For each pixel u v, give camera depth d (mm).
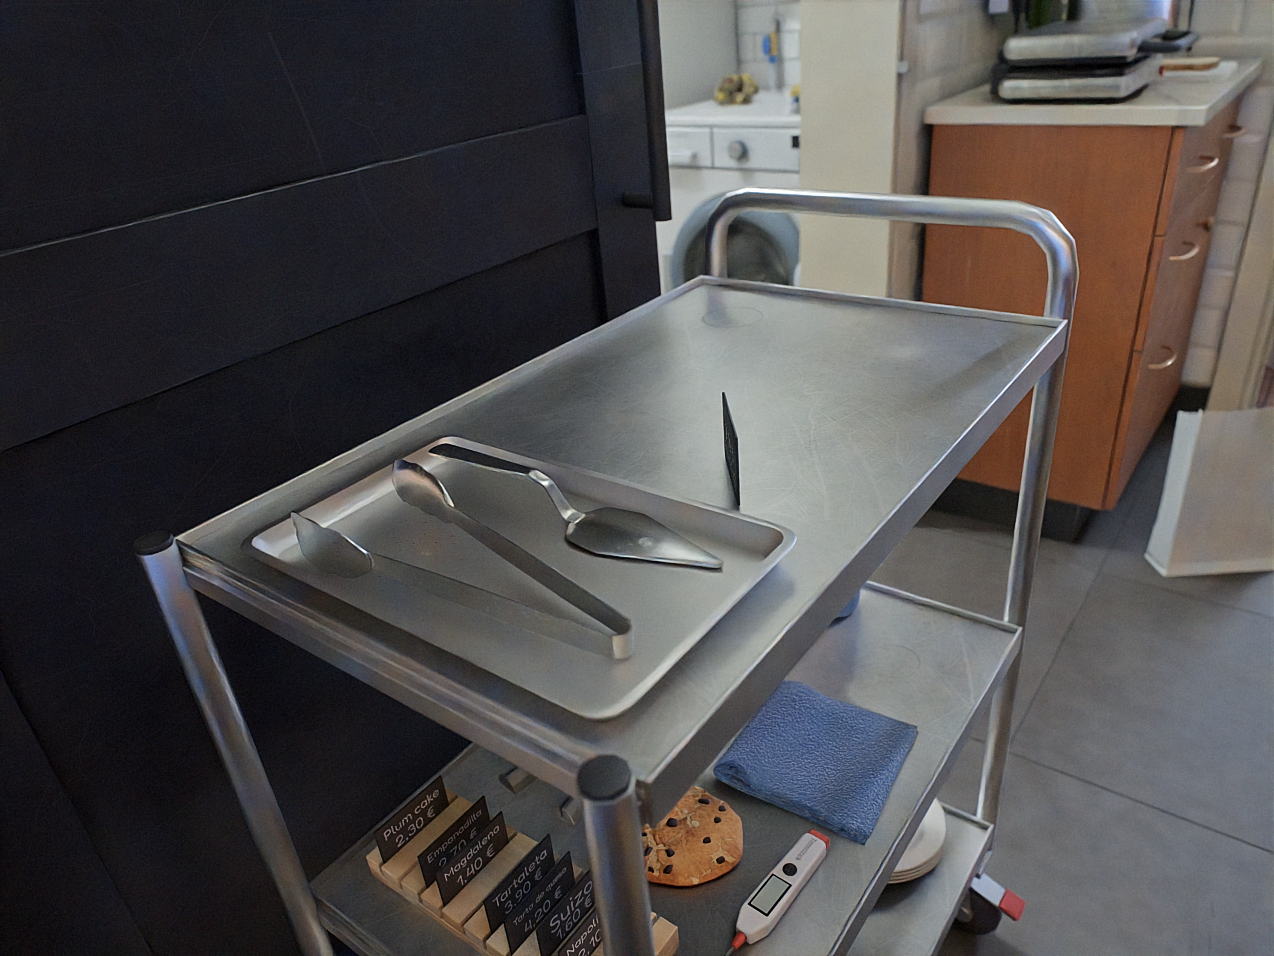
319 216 747
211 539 620
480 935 705
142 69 625
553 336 1024
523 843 779
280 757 854
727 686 450
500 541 545
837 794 818
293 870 733
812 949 699
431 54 810
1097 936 1215
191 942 821
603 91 984
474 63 850
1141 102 1630
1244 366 2315
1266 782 1412
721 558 546
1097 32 1604
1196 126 1654
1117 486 1907
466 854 739
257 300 721
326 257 761
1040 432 893
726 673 458
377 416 853
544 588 534
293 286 743
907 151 1793
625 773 380
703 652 474
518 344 982
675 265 2511
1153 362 1914
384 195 793
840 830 791
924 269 1946
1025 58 1683
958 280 1913
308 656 853
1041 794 1427
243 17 672
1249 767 1440
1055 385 868
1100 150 1655
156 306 660
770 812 816
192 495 725
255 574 577
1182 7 1951
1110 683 1628
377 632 512
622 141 1027
